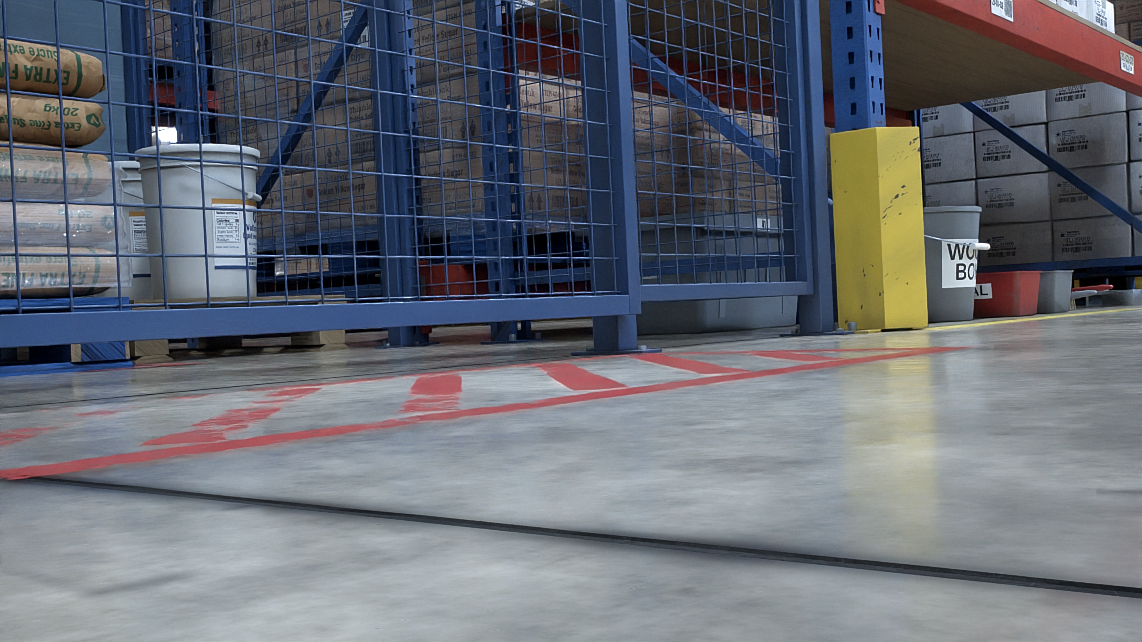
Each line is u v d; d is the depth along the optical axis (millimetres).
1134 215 4654
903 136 2364
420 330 3305
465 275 3447
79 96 2441
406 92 3293
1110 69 3689
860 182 2375
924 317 2374
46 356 2417
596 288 1855
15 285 2262
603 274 1846
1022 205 4921
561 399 913
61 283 2331
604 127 1833
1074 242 4789
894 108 4887
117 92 3863
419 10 3540
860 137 2371
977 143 5025
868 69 2399
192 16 1259
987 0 2911
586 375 1244
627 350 1841
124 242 3122
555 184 3681
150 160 2905
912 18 3322
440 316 1501
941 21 3375
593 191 1772
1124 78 3804
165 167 2886
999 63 4036
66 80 2373
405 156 3086
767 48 3621
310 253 4294
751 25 3312
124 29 3863
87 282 2370
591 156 1769
